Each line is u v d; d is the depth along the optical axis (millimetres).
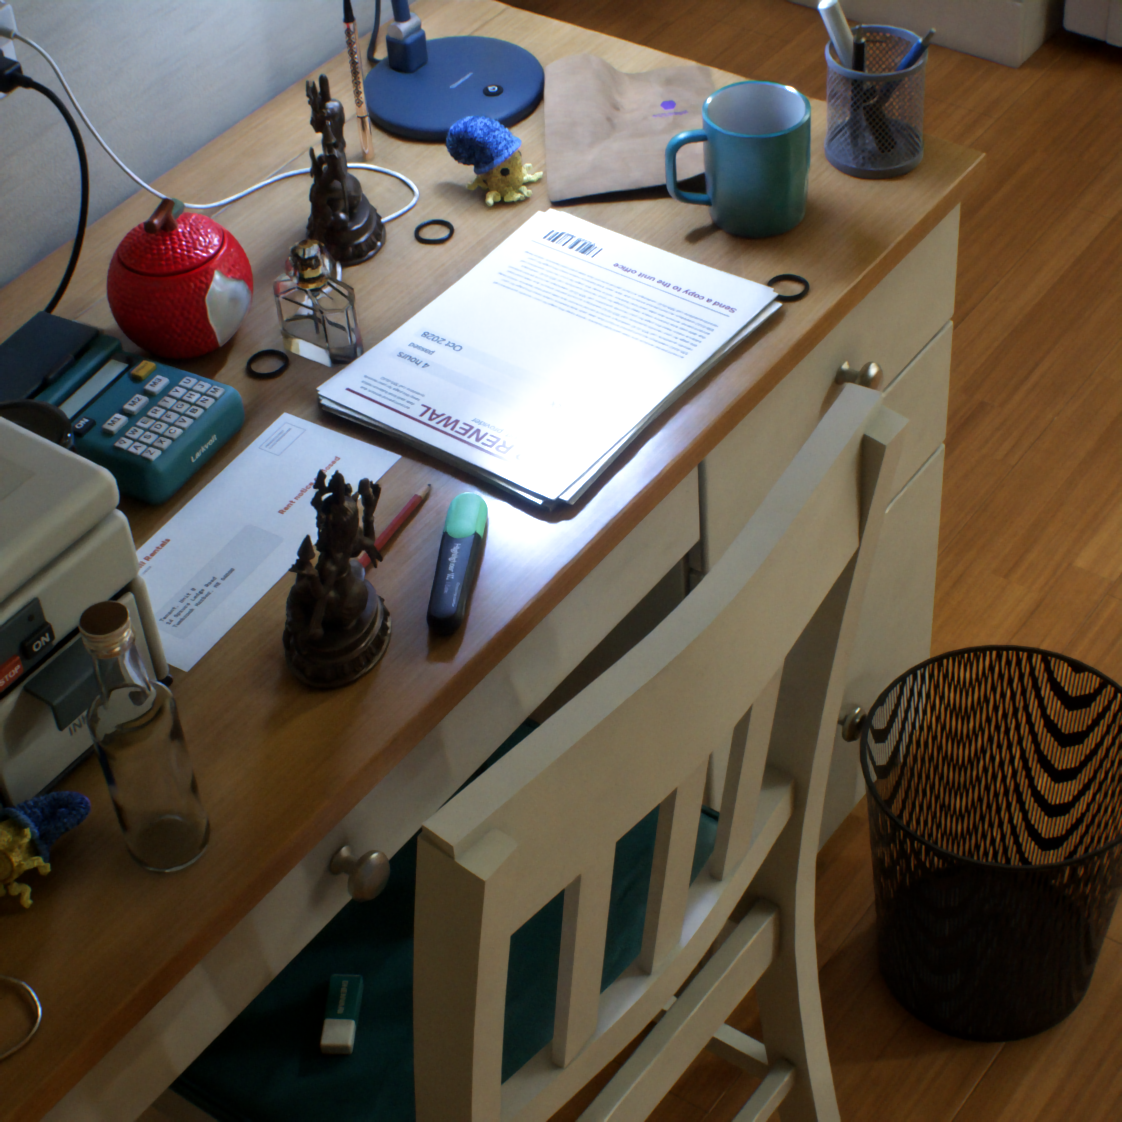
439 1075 1235
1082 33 3300
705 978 1594
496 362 1596
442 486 1516
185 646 1415
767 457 1676
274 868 1287
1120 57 3311
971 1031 2026
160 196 1733
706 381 1582
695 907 1451
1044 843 2131
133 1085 1271
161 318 1586
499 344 1611
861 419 1275
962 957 1937
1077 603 2451
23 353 1580
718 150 1664
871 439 1282
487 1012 1174
